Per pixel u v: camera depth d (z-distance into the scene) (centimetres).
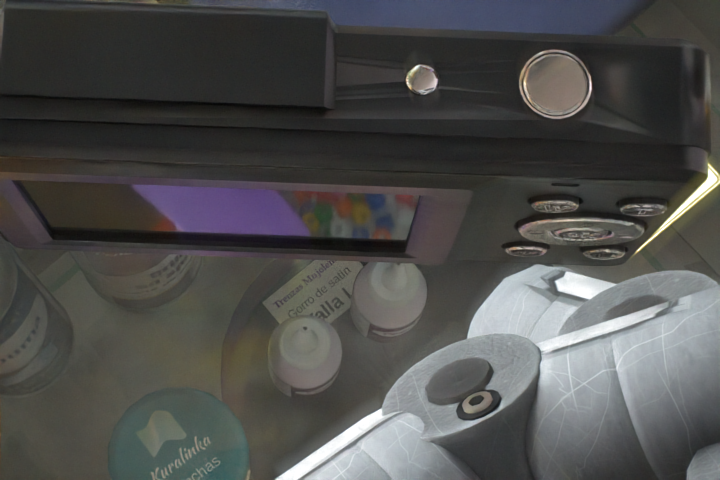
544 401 13.1
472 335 16.6
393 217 22.7
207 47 20.2
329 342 71.8
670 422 12.8
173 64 20.1
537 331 15.8
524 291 16.4
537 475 13.2
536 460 13.1
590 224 22.2
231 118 20.1
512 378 13.3
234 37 20.2
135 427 71.9
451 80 20.2
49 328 72.1
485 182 20.4
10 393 77.6
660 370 12.9
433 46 20.3
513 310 16.3
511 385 13.2
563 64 20.3
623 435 12.9
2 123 20.0
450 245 23.7
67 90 20.0
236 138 20.1
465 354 14.0
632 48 20.4
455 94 20.2
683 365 12.8
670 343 12.9
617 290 15.6
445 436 13.1
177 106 20.1
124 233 24.2
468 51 20.3
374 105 20.2
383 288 72.2
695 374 12.8
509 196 21.2
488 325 16.4
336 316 102.7
